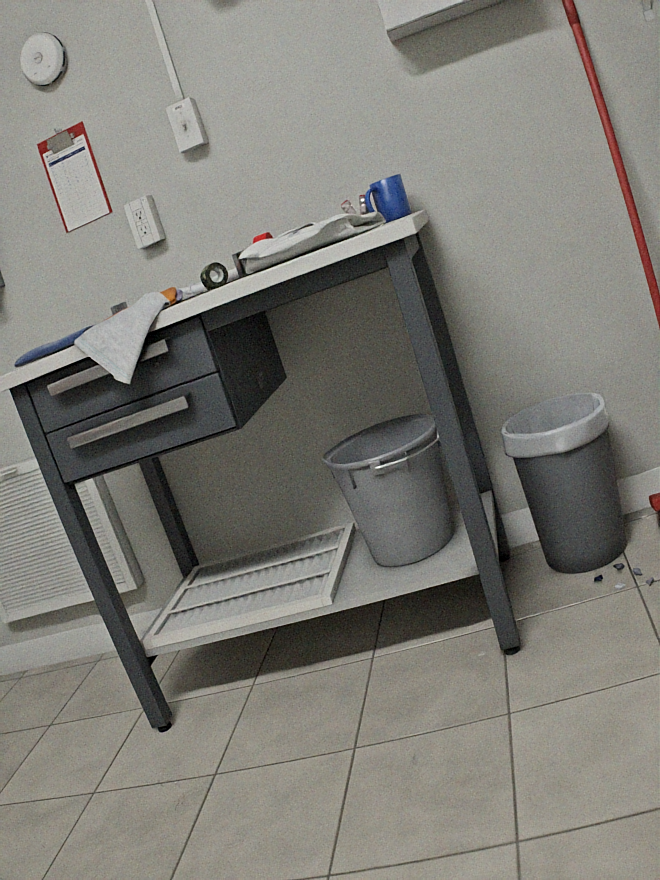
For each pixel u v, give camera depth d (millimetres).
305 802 1418
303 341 2069
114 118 1980
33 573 2312
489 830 1193
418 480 1725
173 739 1785
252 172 1972
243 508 2217
